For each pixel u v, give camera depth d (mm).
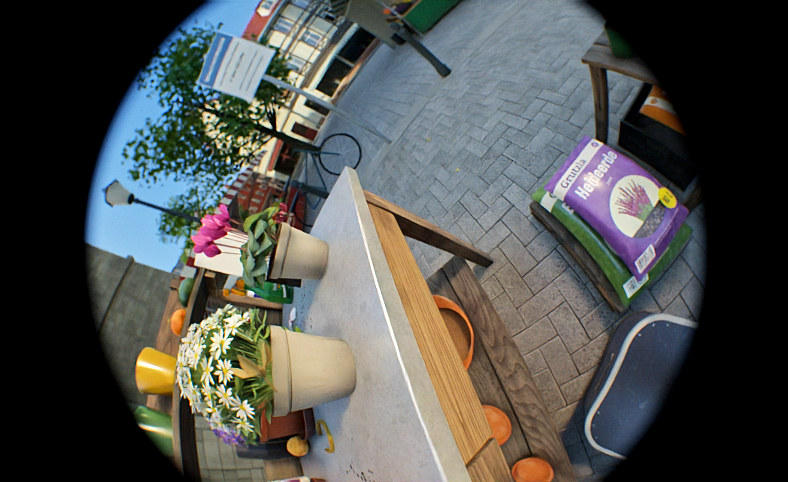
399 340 162
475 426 159
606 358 325
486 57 1180
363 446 145
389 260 313
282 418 227
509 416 425
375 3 2758
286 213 263
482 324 637
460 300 741
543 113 760
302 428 246
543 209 646
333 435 196
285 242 278
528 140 843
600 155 329
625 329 279
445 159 1366
